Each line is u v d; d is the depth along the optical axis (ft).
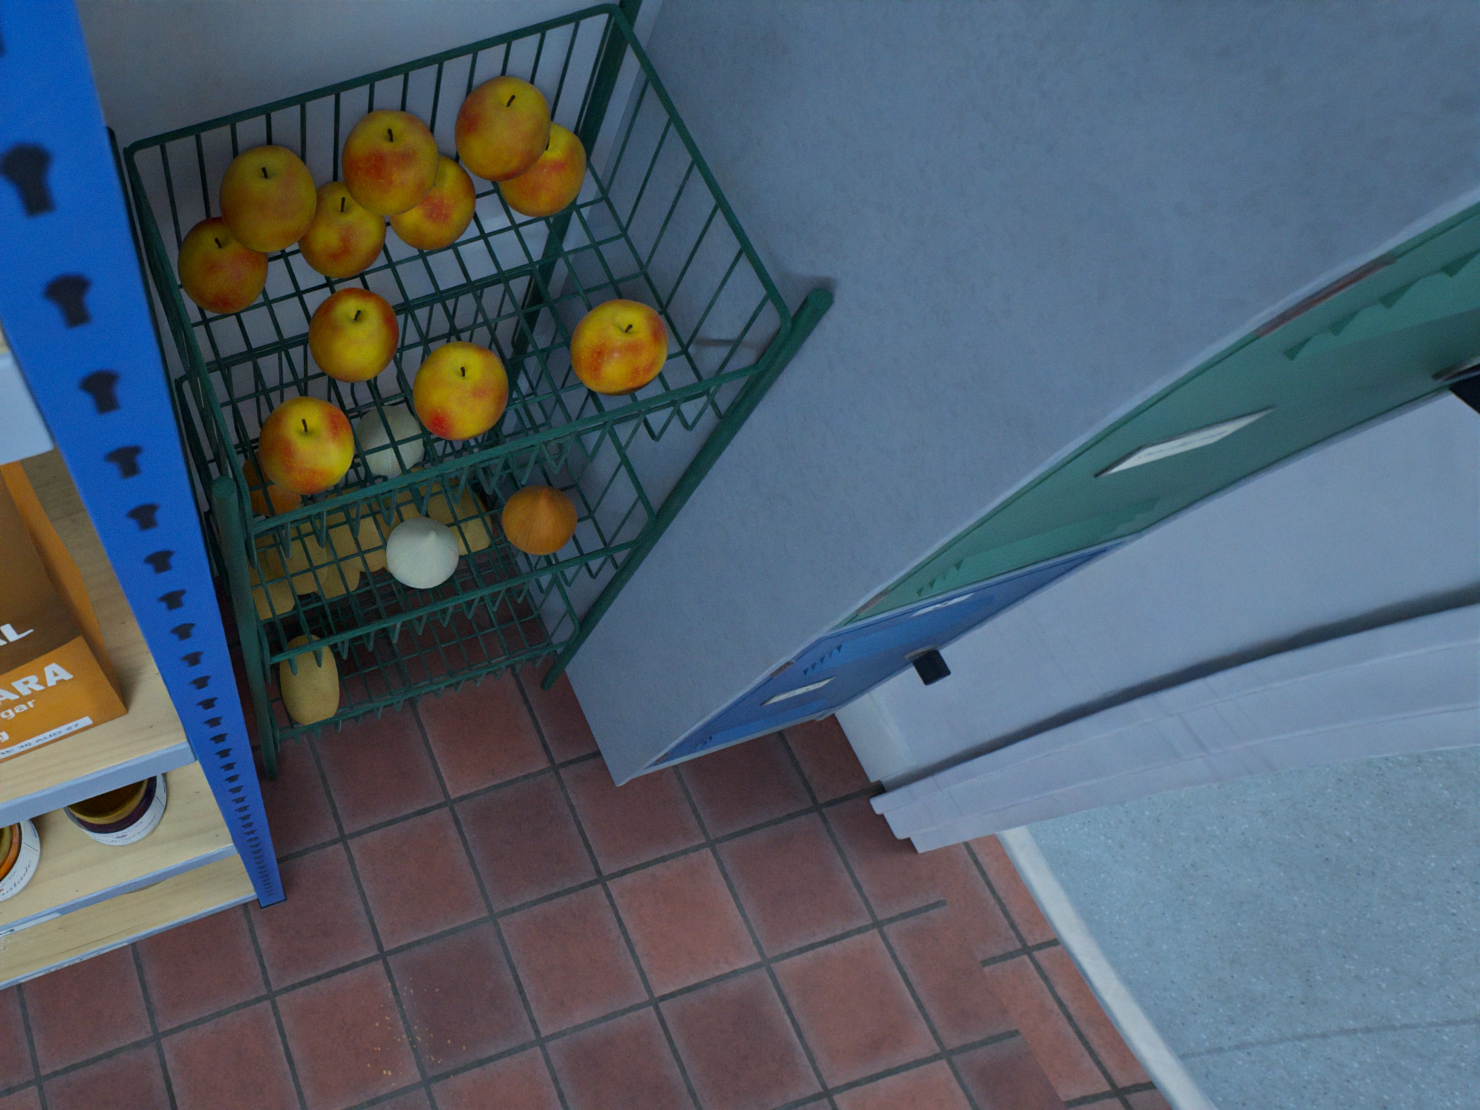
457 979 4.907
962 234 2.213
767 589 3.312
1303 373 2.153
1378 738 3.083
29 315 0.824
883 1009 4.826
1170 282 1.863
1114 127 1.878
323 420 2.748
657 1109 4.717
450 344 2.830
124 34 2.615
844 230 2.528
